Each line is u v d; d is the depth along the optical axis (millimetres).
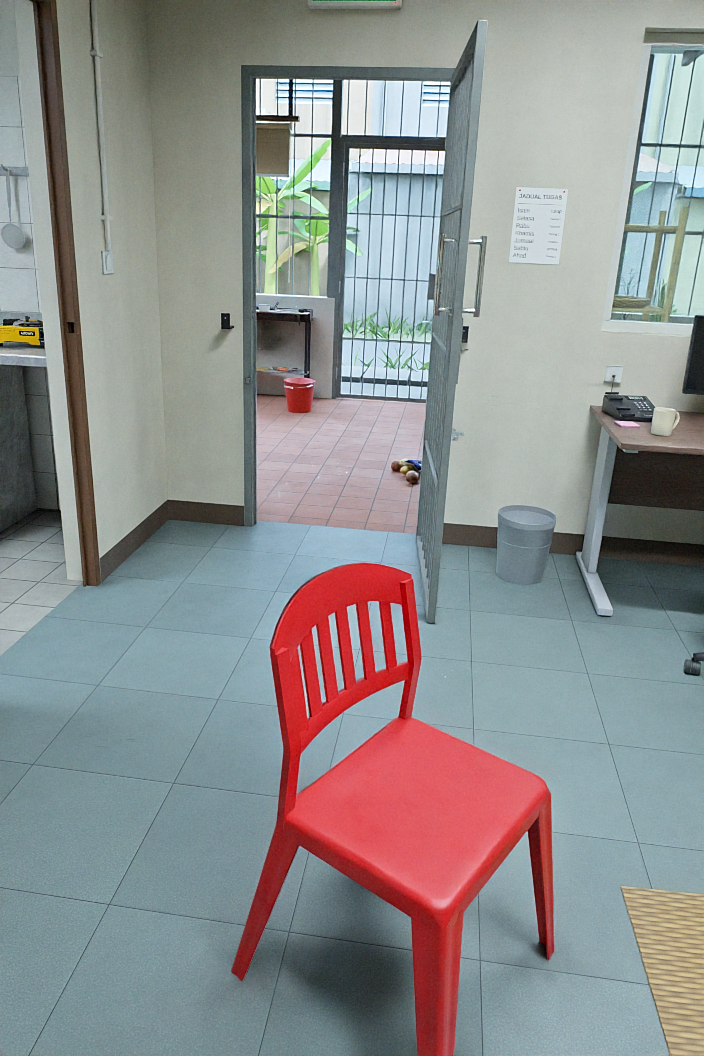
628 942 1592
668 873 1775
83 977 1468
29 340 3151
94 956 1512
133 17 2978
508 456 3510
